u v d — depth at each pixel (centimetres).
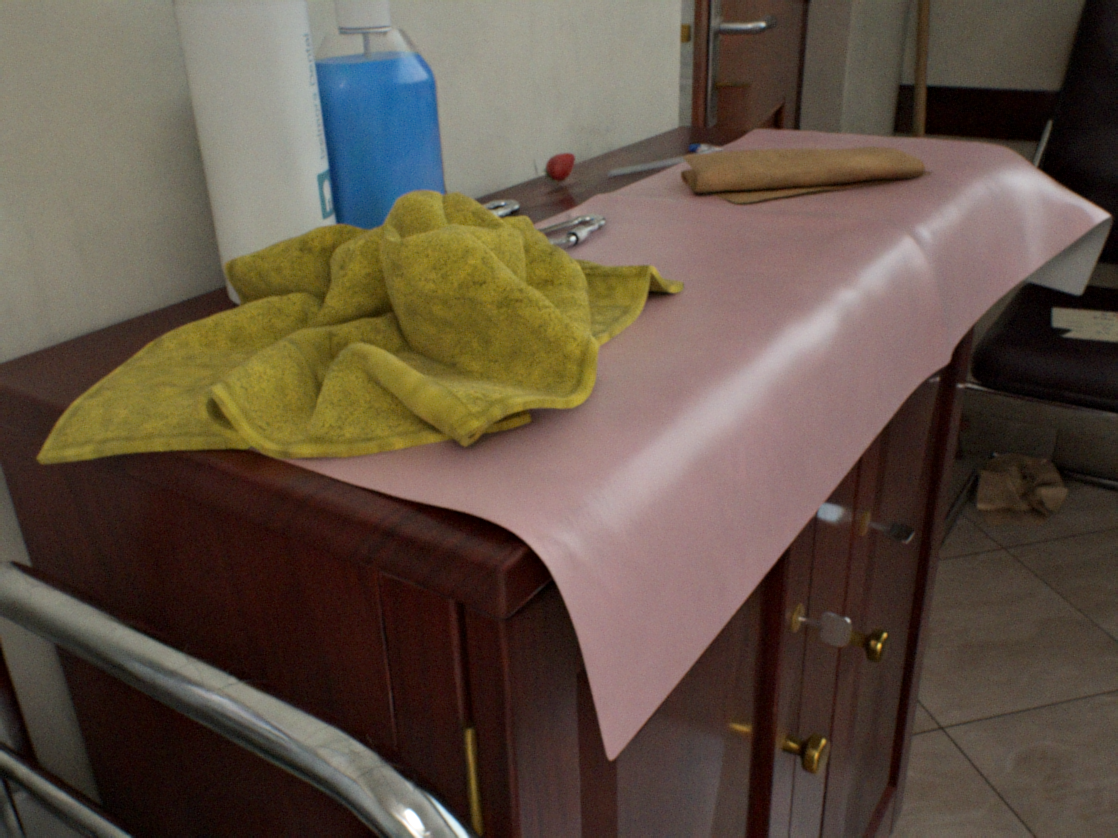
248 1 54.1
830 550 76.3
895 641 107.6
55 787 45.6
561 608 41.7
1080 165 194.9
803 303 58.9
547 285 54.2
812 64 193.2
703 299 60.4
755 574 49.5
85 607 44.0
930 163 91.1
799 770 82.6
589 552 38.9
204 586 49.1
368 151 64.8
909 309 68.7
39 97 55.5
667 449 44.5
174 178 63.4
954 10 208.5
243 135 56.8
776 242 71.1
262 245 59.5
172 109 62.3
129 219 61.5
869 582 91.6
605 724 39.1
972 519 213.7
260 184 58.0
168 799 60.9
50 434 47.3
